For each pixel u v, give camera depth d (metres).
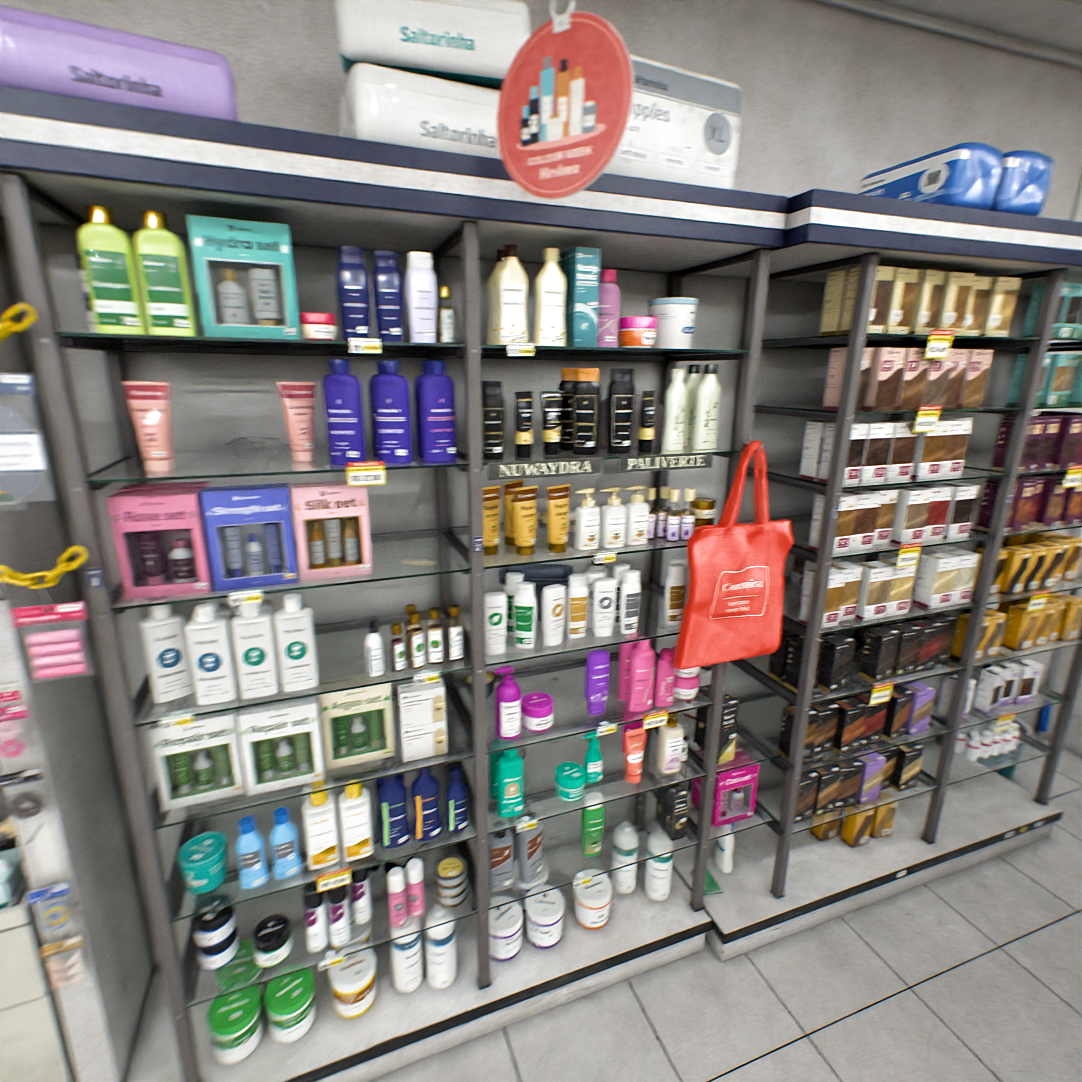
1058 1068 1.679
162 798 1.319
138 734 1.233
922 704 2.086
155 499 1.155
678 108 1.320
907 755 2.133
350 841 1.489
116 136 0.946
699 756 1.931
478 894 1.634
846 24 1.809
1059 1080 1.652
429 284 1.226
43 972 1.348
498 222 1.202
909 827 2.348
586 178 1.006
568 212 1.220
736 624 1.666
